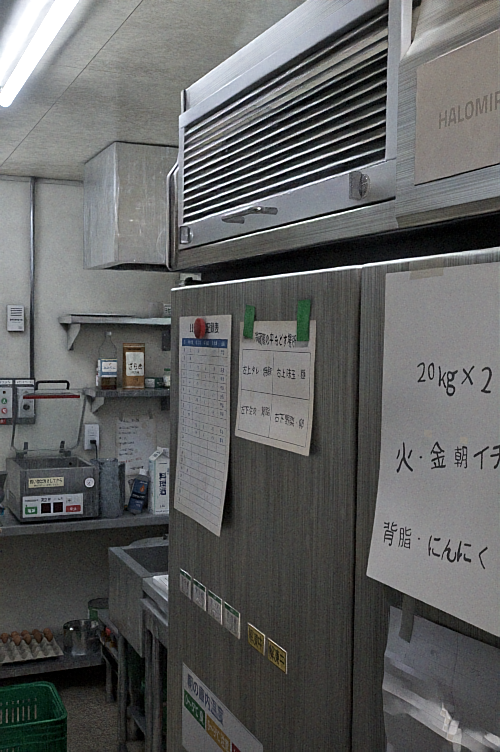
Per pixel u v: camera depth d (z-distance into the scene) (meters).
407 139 0.802
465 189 0.726
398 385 0.803
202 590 1.285
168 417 4.490
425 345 0.765
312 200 0.980
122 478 4.410
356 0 0.891
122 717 3.419
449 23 0.768
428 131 0.769
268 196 1.091
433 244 0.861
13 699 3.313
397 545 0.795
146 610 2.881
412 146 0.795
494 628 0.670
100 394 4.087
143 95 2.692
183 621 1.367
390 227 0.836
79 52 2.286
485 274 0.692
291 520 1.020
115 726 3.673
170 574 1.423
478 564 0.692
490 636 0.697
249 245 1.140
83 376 4.306
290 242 1.031
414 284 0.781
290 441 1.010
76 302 4.275
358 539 0.882
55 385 4.254
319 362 0.955
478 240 0.798
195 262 1.325
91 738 3.562
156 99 2.736
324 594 0.948
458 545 0.716
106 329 4.340
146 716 3.086
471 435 0.707
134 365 4.221
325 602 0.946
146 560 3.446
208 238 1.275
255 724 1.117
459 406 0.722
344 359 0.905
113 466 4.388
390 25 0.834
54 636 4.251
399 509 0.798
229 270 1.340
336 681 0.925
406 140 0.804
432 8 0.801
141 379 4.233
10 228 4.135
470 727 0.706
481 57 0.702
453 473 0.728
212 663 1.254
